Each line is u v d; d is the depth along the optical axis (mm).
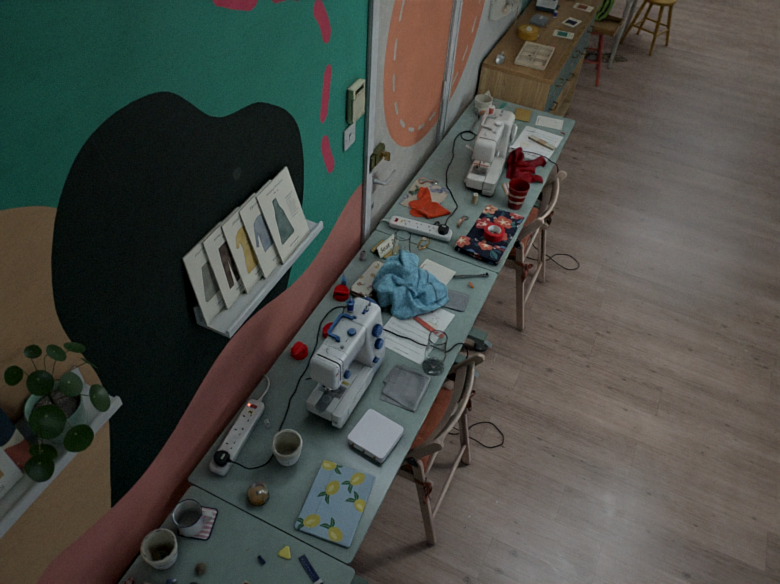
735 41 6212
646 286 3864
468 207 3142
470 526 2806
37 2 1076
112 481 1792
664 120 5165
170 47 1404
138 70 1341
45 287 1315
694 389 3356
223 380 2204
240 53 1644
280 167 2048
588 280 3879
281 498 2085
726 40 6218
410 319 2631
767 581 2691
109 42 1246
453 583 2638
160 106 1441
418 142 3299
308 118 2105
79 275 1393
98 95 1267
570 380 3365
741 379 3413
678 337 3597
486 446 3071
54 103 1179
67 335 1424
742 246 4149
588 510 2878
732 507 2913
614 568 2705
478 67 3856
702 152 4873
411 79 2879
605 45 6037
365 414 2274
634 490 2952
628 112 5227
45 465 1225
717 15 6613
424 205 3122
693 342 3576
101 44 1230
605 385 3352
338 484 2113
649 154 4825
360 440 2202
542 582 2655
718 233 4228
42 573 1643
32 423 1252
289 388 2378
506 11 3612
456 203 3151
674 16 6551
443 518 2827
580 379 3372
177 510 1979
